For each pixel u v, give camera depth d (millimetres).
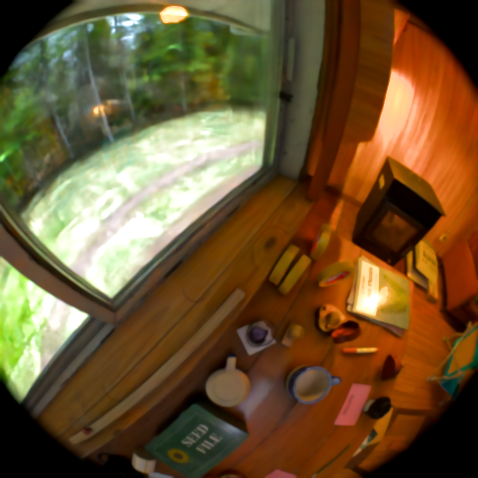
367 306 366
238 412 229
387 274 423
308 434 163
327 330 329
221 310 308
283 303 413
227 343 348
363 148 1327
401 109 775
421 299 917
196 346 260
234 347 341
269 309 404
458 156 494
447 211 853
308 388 252
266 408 233
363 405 181
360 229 1247
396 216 900
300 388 255
